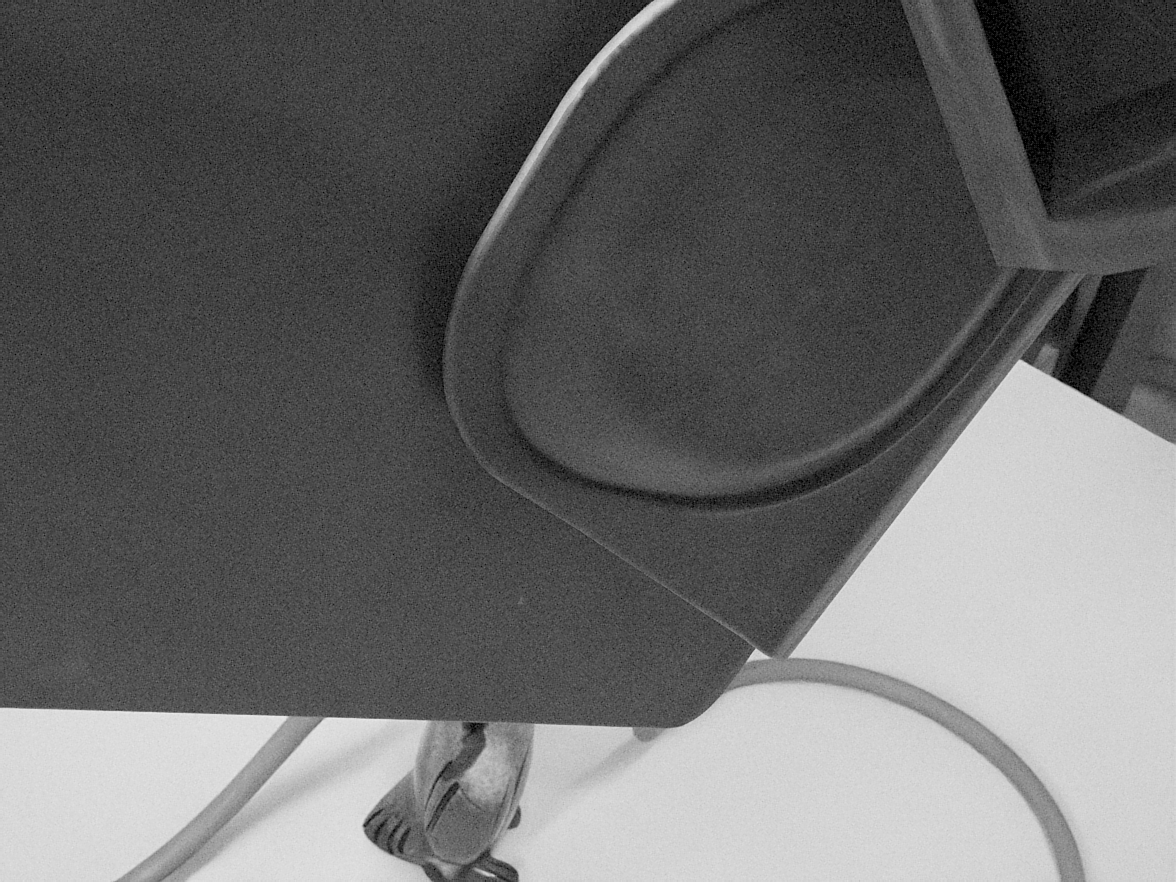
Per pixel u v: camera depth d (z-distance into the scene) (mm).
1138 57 118
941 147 130
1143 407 2367
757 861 597
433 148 119
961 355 146
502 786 537
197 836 526
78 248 112
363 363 127
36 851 539
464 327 125
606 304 127
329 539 136
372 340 126
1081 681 698
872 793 630
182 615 134
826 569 155
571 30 118
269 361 124
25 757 563
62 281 113
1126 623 730
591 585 151
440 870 559
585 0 117
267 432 127
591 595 152
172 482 126
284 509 132
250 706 143
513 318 127
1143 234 110
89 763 566
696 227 126
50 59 104
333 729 598
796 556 153
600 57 117
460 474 137
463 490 139
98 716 581
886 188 130
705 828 602
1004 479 784
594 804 599
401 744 599
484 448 132
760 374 136
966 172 114
